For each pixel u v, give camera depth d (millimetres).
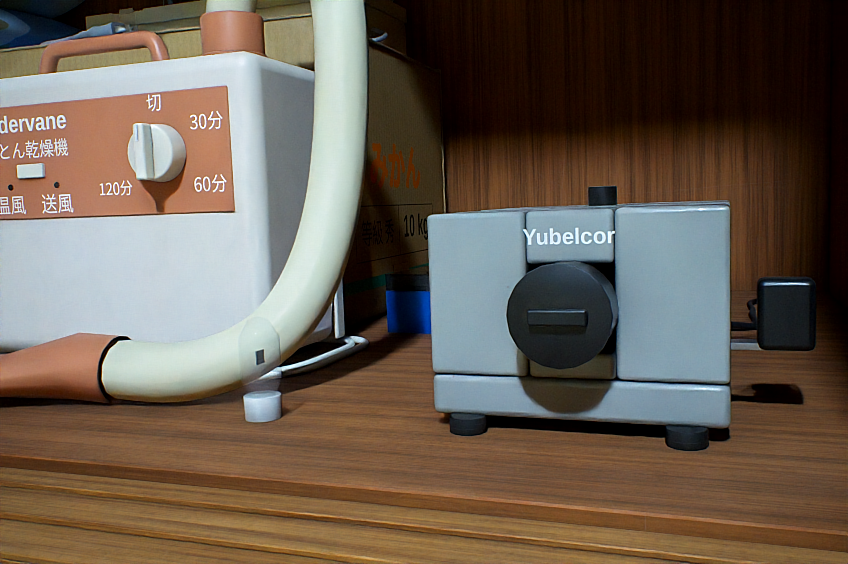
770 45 990
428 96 1066
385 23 1026
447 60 1131
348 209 559
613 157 1068
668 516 317
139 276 642
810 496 331
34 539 343
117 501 385
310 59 776
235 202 604
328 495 368
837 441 402
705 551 300
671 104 1036
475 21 1112
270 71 613
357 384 571
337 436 443
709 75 1017
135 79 623
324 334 698
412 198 1008
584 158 1081
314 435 446
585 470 372
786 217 1004
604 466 377
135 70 625
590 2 1057
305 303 532
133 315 648
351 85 567
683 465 374
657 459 384
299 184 654
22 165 665
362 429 455
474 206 1140
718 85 1015
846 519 307
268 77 610
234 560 315
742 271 1028
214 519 357
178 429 470
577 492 345
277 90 622
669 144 1042
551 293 388
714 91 1017
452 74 1131
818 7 968
